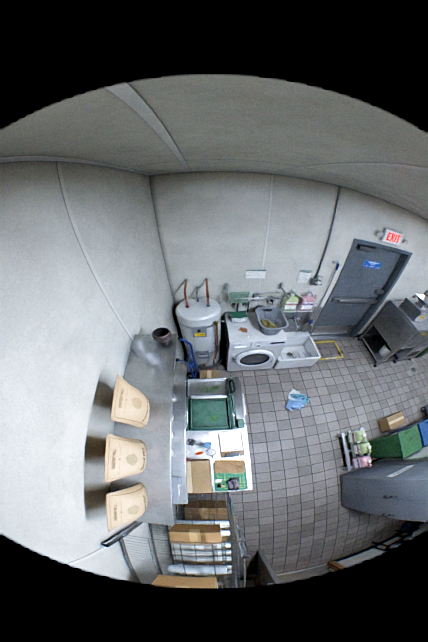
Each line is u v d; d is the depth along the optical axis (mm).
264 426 2054
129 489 361
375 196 984
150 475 488
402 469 763
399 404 1983
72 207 393
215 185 1117
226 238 1583
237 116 113
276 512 1106
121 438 459
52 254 381
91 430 488
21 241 263
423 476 412
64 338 461
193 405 1467
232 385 1611
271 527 910
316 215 1318
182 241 1595
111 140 186
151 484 457
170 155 460
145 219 1114
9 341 271
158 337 891
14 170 111
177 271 1893
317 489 1290
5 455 157
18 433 223
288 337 2759
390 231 1277
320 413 2110
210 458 1130
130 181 728
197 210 1327
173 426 952
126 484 446
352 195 1054
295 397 2297
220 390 1509
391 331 2201
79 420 449
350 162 301
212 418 1378
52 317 413
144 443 591
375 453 1433
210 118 127
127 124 113
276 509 1145
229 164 733
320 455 1663
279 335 2093
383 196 838
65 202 350
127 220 830
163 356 907
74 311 511
